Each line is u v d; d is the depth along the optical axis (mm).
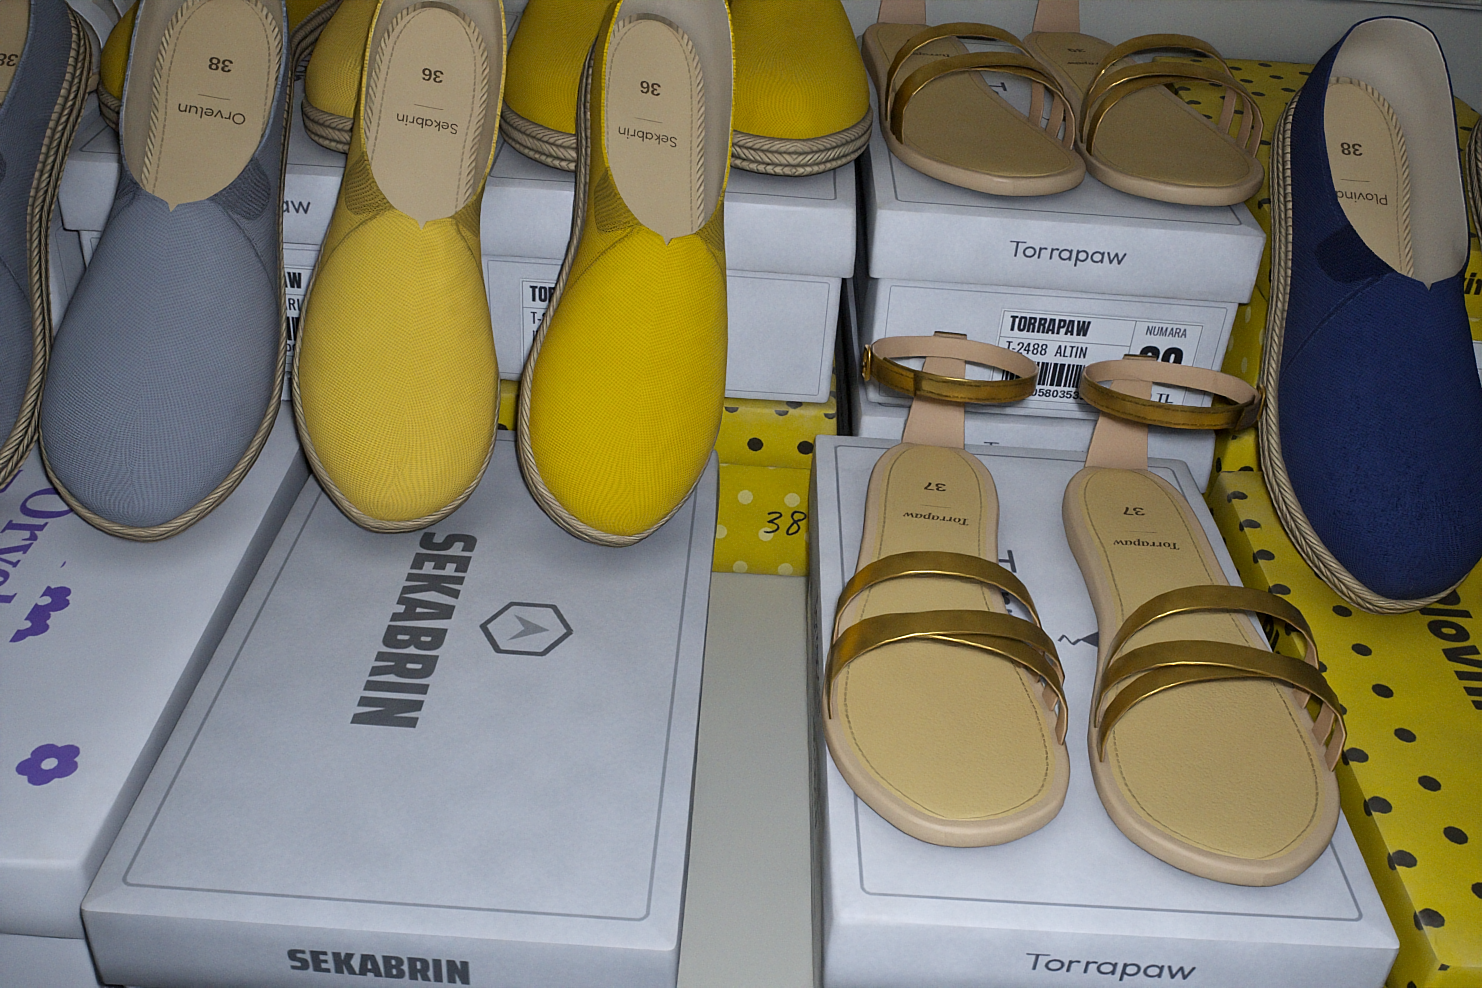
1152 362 652
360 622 573
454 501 621
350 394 591
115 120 688
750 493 771
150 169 637
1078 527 640
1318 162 637
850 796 510
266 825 481
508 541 626
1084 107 754
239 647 556
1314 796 512
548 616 584
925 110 781
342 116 683
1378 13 936
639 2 659
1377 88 689
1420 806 524
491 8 651
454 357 601
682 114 662
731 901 606
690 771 516
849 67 723
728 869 621
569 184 685
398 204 641
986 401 582
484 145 643
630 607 593
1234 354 764
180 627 564
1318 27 941
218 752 508
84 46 675
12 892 470
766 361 730
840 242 691
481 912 457
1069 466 709
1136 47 756
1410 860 501
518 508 647
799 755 683
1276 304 659
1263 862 480
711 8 644
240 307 597
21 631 557
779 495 772
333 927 449
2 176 615
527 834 485
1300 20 939
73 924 477
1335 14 937
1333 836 508
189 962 460
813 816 624
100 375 575
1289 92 887
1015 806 496
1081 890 480
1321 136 636
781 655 744
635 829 491
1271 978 476
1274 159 689
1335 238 621
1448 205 638
